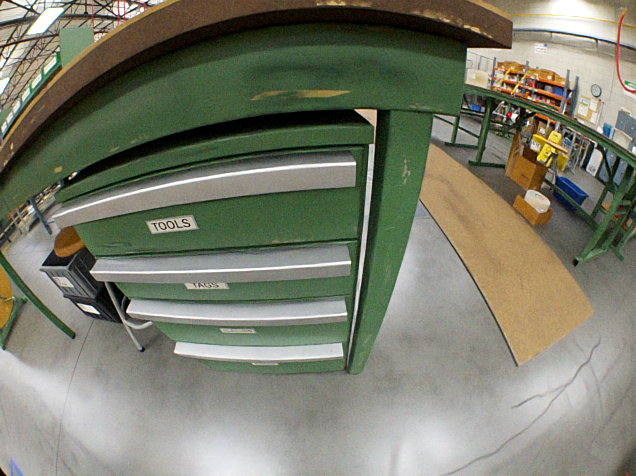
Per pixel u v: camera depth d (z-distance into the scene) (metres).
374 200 0.255
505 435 0.384
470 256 1.053
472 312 0.805
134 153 0.213
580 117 2.627
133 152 0.220
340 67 0.140
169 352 0.690
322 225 0.264
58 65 0.189
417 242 1.166
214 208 0.234
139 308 0.330
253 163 0.190
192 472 0.346
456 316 0.802
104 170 0.182
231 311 0.342
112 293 0.533
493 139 3.249
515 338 0.663
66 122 0.110
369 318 0.388
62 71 0.059
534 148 2.729
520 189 1.693
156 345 0.704
